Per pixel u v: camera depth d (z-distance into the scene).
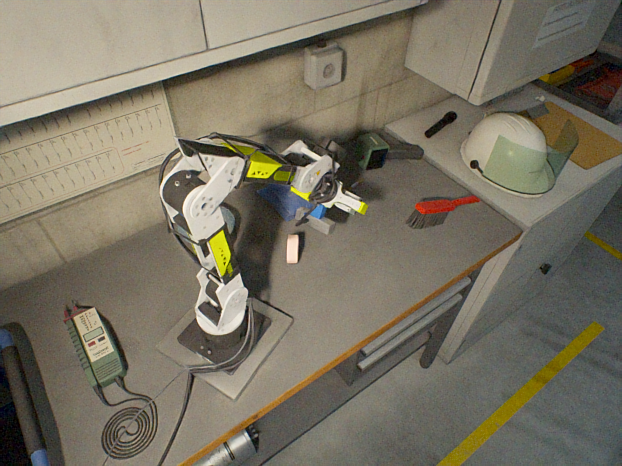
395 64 1.303
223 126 1.072
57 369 0.866
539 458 1.563
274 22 0.635
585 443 1.600
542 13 1.076
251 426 1.384
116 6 0.502
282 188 1.212
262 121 1.136
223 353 0.860
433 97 1.532
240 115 1.081
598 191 1.396
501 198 1.229
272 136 1.191
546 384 1.749
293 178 0.742
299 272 1.039
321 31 0.695
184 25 0.561
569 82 1.757
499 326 1.923
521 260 1.362
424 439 1.598
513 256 1.262
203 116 1.020
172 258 1.060
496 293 1.458
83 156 0.901
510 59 1.124
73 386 0.843
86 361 0.851
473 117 1.504
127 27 0.523
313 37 1.063
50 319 0.941
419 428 1.624
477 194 1.253
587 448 1.588
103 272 1.028
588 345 1.869
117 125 0.902
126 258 1.057
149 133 0.957
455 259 1.076
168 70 0.586
